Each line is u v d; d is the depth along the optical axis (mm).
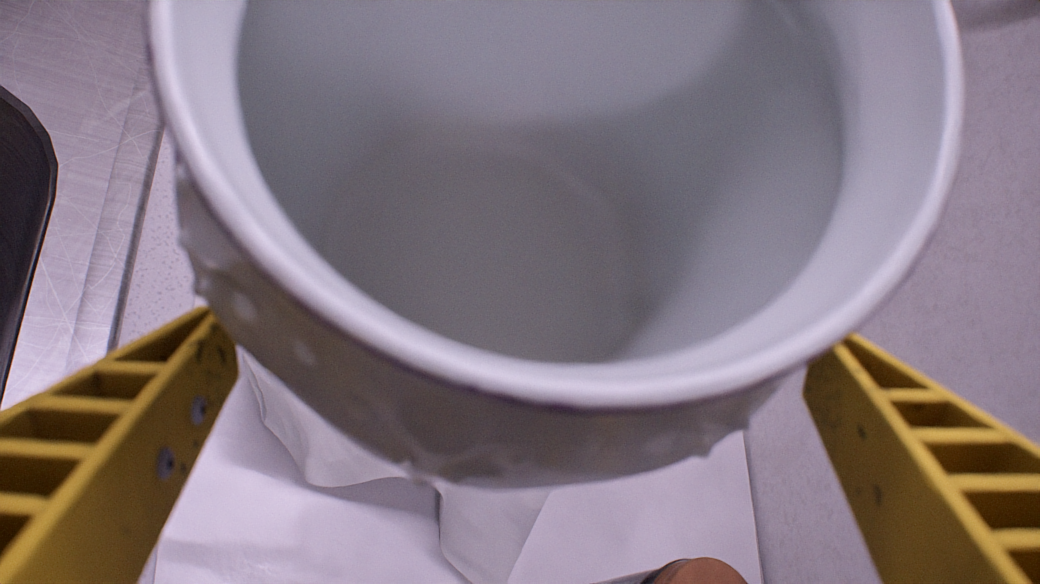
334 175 141
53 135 343
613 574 407
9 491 74
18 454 72
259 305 77
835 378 97
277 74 113
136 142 362
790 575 449
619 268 155
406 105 145
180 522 309
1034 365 359
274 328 78
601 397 60
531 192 158
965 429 81
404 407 75
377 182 153
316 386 80
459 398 73
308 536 334
